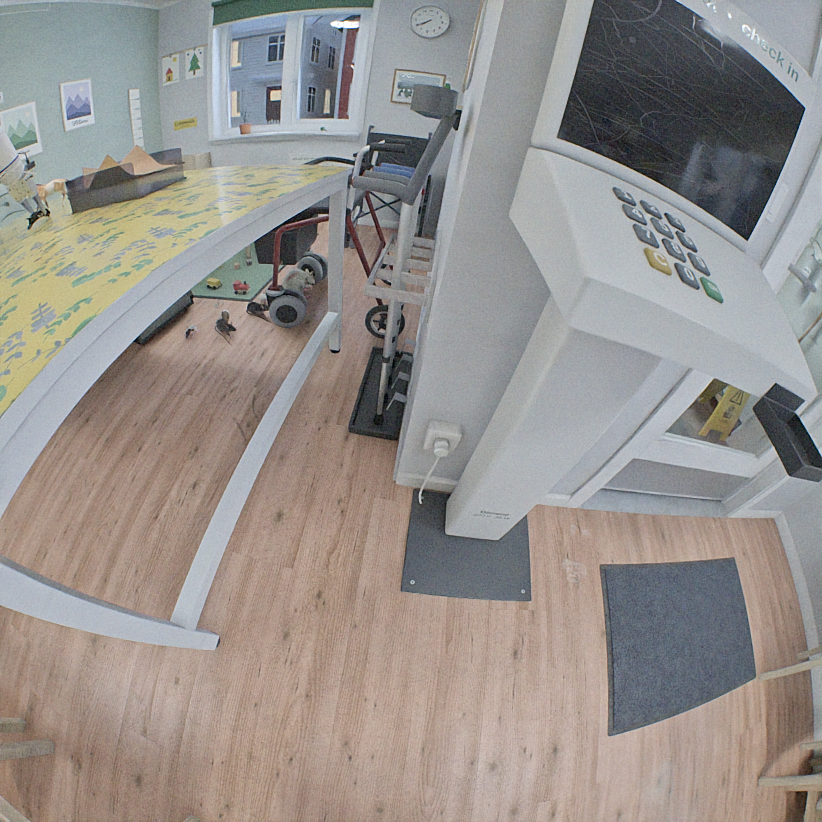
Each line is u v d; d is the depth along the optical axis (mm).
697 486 1093
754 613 783
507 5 196
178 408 1126
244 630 694
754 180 215
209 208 494
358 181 602
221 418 1132
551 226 243
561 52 196
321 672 662
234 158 2213
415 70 1629
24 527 641
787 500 1007
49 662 418
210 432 1084
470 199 431
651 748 501
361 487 1045
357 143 2146
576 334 399
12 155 309
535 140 295
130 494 860
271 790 414
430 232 2714
